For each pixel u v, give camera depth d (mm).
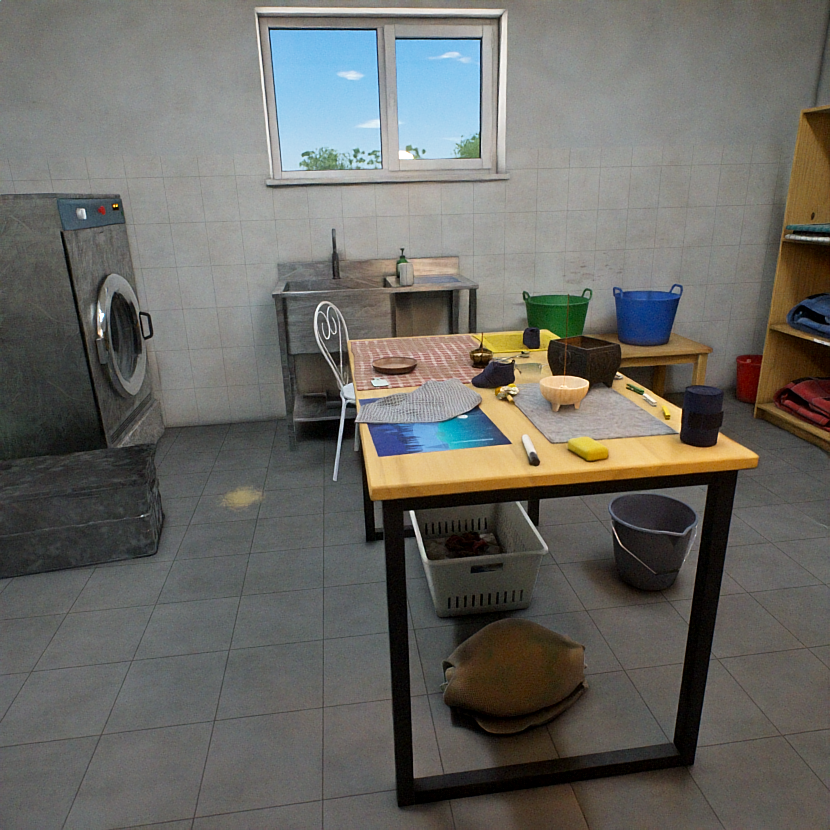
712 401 1325
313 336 3521
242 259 3871
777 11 3832
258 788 1585
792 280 3742
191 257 3827
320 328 3512
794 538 2640
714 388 1367
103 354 3058
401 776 1496
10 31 3347
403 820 1493
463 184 3906
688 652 1528
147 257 3794
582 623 2157
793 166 3528
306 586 2405
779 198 4208
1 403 2974
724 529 1393
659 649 2025
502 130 3900
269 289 3949
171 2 3402
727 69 3900
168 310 3908
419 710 1811
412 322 4139
